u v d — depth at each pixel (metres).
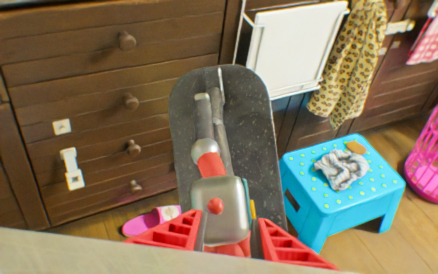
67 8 0.755
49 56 0.805
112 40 0.843
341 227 1.241
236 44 0.999
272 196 0.309
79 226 1.279
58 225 1.267
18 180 0.990
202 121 0.203
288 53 1.025
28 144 0.929
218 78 0.303
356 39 1.118
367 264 1.318
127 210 1.339
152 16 0.846
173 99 0.312
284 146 1.450
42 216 1.119
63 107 0.903
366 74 1.147
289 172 1.259
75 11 0.766
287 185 1.278
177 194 1.410
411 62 1.338
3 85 0.807
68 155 0.993
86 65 0.856
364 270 1.301
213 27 0.937
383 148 1.714
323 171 1.223
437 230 1.451
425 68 1.528
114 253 0.051
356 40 1.118
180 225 0.113
